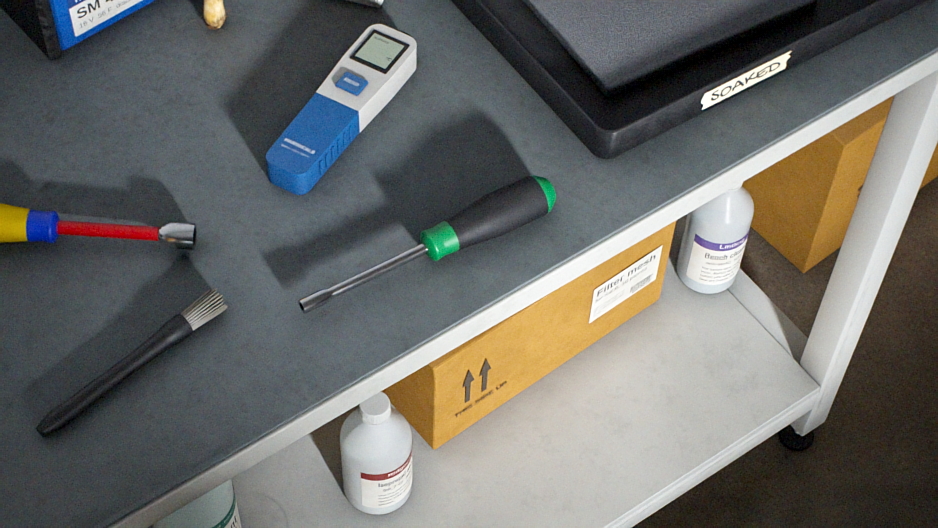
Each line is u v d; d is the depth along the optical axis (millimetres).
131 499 1105
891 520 1980
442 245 1185
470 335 1199
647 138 1255
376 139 1262
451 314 1182
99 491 1108
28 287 1191
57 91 1286
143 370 1156
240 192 1236
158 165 1248
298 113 1275
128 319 1178
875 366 2090
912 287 2153
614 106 1276
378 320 1179
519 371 1834
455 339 1189
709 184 1248
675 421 1861
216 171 1246
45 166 1248
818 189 2029
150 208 1228
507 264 1204
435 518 1797
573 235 1218
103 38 1315
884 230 1634
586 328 1868
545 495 1812
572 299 1787
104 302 1185
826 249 2150
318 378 1154
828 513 1984
